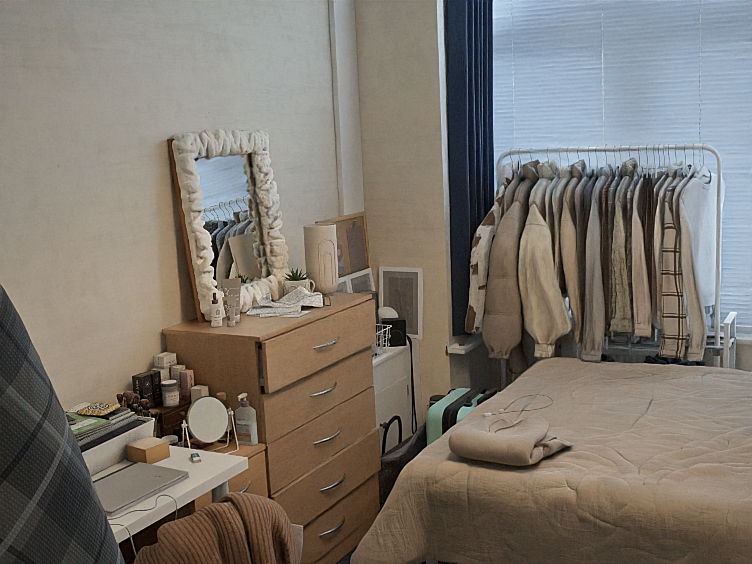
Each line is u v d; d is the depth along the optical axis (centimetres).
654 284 410.9
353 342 371.5
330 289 383.8
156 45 330.6
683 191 400.7
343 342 364.5
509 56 476.6
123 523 236.7
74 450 46.5
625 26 447.7
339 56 437.1
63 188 295.0
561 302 422.3
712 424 327.0
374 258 466.1
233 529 224.9
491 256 429.6
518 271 425.6
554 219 426.8
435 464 302.5
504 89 481.3
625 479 280.6
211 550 222.1
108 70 310.4
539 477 286.3
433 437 387.6
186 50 345.1
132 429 284.6
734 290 443.9
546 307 425.7
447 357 456.3
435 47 432.6
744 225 437.7
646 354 460.2
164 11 333.6
